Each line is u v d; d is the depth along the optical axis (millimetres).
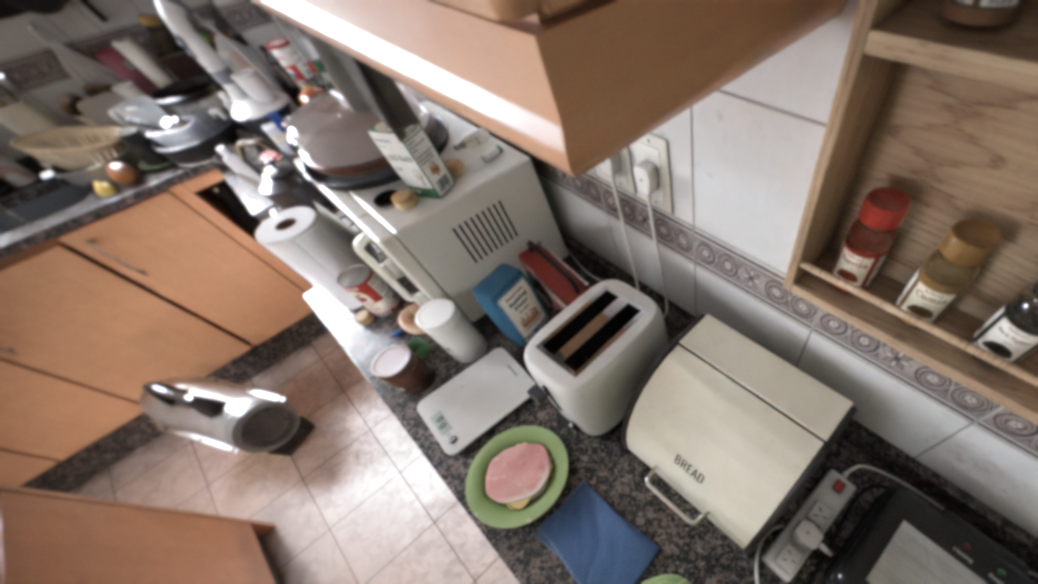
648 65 194
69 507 1016
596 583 584
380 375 719
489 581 1377
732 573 582
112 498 1647
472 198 705
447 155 764
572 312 636
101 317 1428
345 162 661
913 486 631
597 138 189
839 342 543
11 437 1430
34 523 931
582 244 932
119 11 1380
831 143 282
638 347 617
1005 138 271
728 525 567
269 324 1821
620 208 663
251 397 1523
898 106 302
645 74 196
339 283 831
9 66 1293
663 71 202
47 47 1323
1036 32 206
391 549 1458
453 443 707
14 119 1277
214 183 1449
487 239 773
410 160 622
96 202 1290
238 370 1881
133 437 1732
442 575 1398
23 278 1259
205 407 1406
